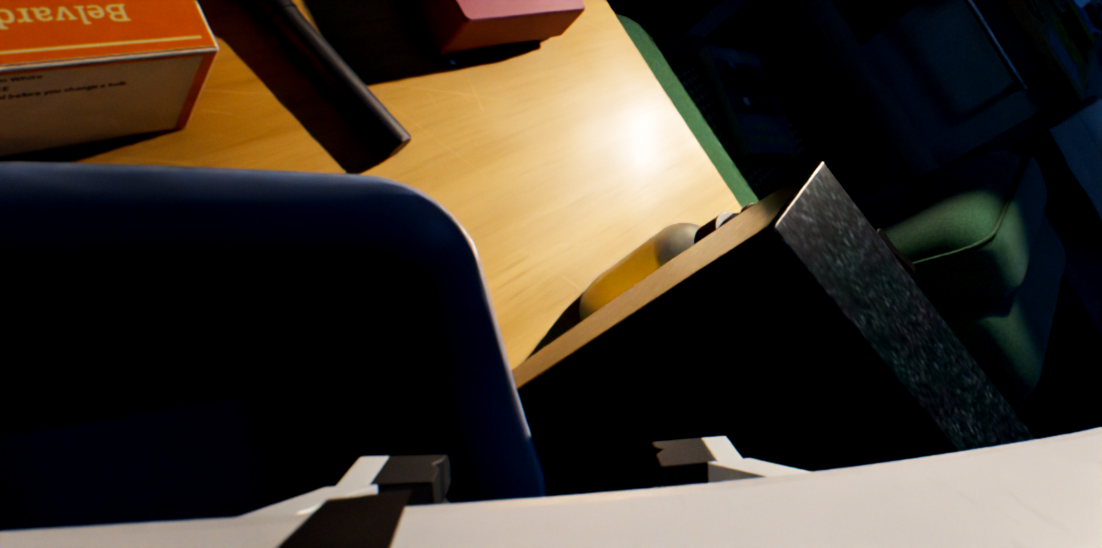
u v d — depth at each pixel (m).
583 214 0.433
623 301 0.277
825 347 0.225
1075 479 0.091
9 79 0.175
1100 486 0.088
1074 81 1.458
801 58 1.233
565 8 0.438
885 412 0.233
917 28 1.511
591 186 0.449
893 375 0.225
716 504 0.079
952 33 1.494
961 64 1.513
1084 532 0.075
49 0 0.187
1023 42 1.460
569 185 0.433
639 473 0.280
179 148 0.251
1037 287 1.003
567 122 0.454
